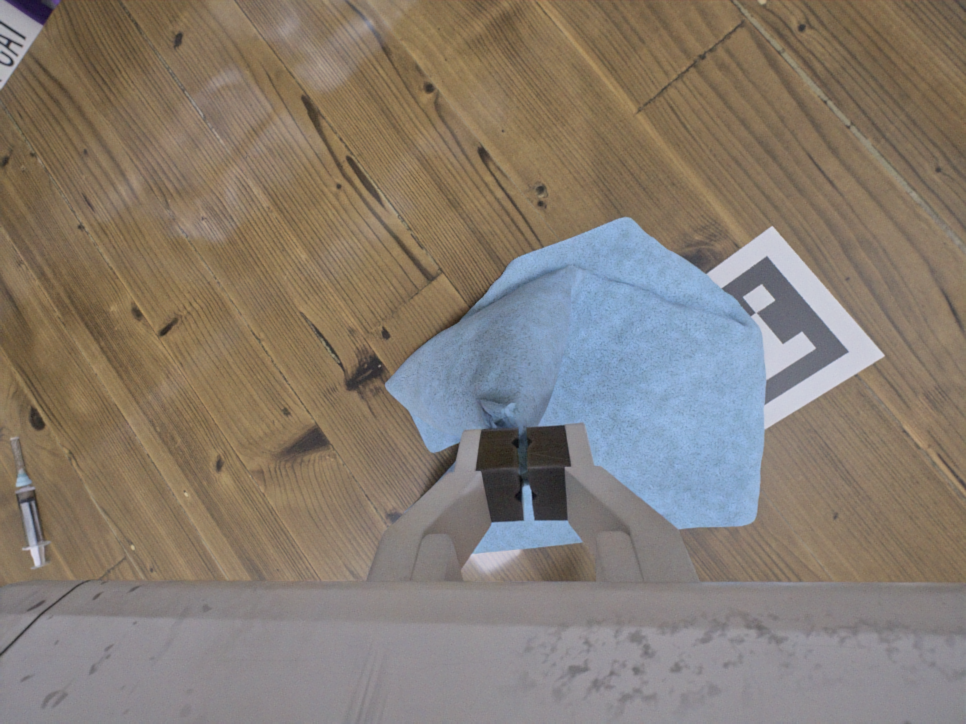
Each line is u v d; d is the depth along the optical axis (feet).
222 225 0.937
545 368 0.439
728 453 0.696
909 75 0.630
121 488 1.059
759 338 0.648
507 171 0.780
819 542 0.699
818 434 0.689
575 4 0.734
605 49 0.727
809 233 0.673
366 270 0.861
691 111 0.702
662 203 0.721
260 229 0.914
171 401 1.003
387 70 0.822
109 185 1.005
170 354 0.995
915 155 0.635
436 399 0.584
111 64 0.980
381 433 0.877
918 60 0.626
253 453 0.957
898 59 0.632
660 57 0.708
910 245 0.643
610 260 0.731
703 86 0.695
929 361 0.647
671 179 0.716
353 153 0.851
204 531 1.005
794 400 0.693
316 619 0.170
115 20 0.969
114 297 1.024
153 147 0.967
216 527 0.996
